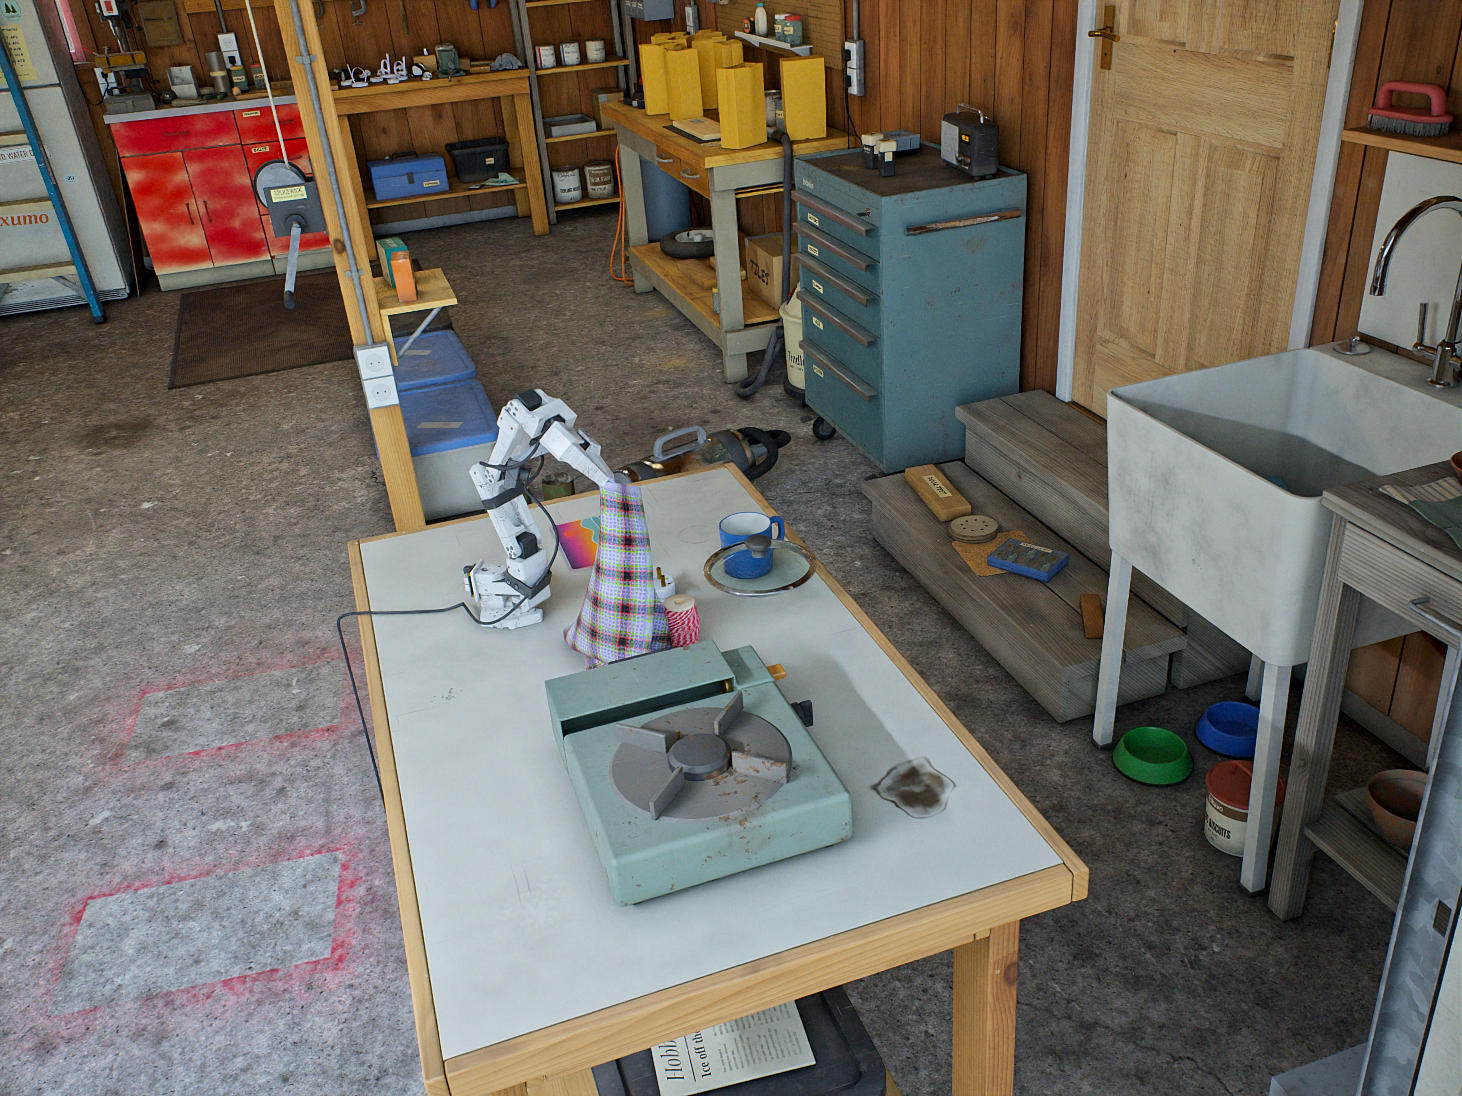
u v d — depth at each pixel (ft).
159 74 23.008
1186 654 9.735
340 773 9.726
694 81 17.090
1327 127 8.351
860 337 12.391
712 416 15.621
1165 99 9.904
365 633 6.105
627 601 5.430
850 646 5.689
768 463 12.867
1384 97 7.621
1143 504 7.940
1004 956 4.654
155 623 12.025
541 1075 3.911
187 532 13.756
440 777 5.062
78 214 21.419
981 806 4.668
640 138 18.158
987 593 10.245
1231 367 8.305
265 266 23.131
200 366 18.753
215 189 22.218
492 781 5.014
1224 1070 6.834
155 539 13.658
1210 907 7.865
